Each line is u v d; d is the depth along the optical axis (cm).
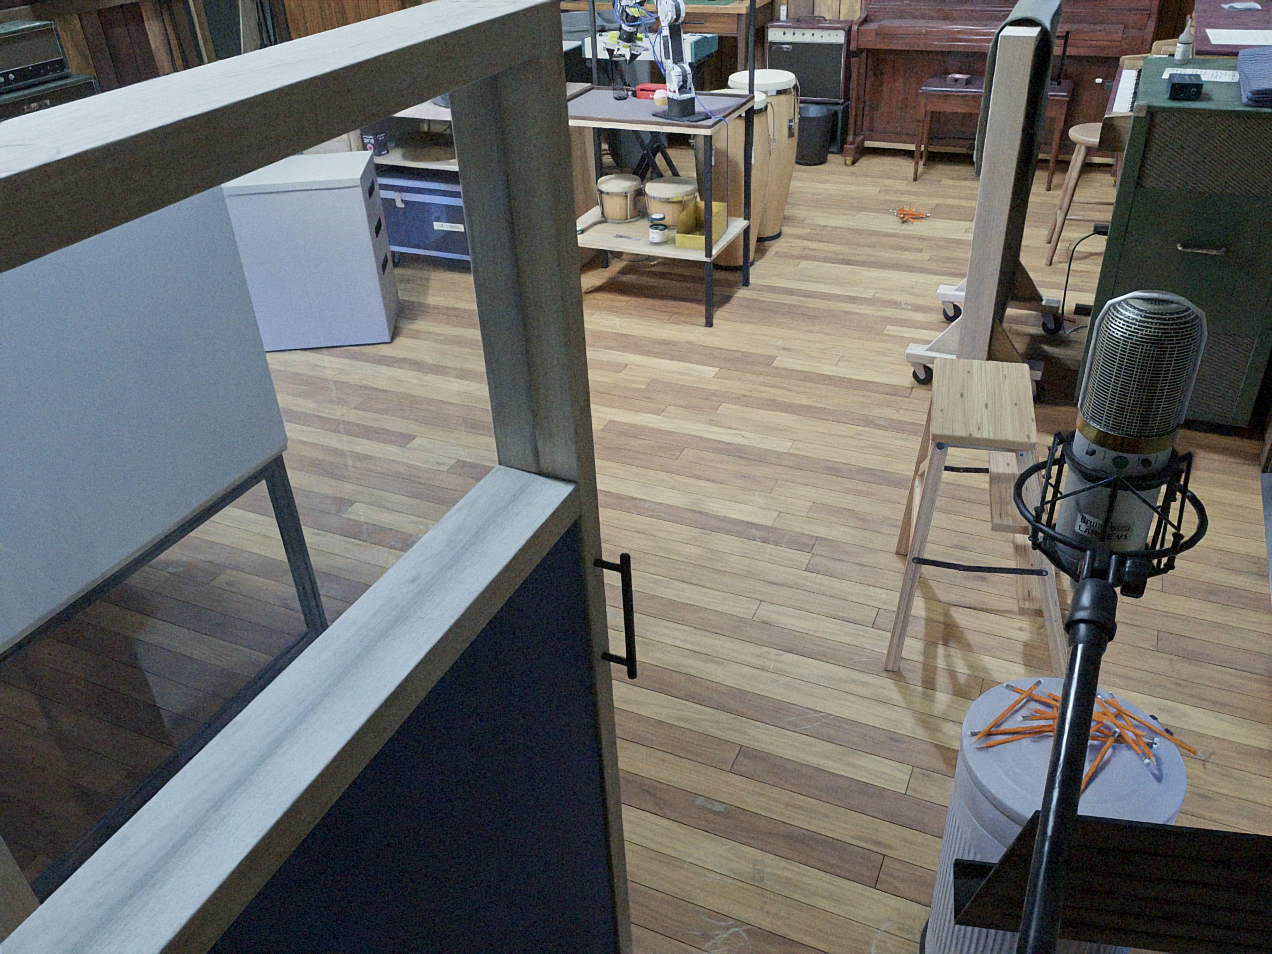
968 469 267.7
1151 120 296.6
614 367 395.8
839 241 500.2
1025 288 397.8
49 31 504.1
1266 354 315.0
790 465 331.0
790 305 438.1
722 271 474.0
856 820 214.0
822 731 235.0
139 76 597.1
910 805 216.6
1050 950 45.4
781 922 195.1
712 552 293.8
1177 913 75.3
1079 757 50.2
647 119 394.4
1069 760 50.1
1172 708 236.2
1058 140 534.8
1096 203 467.0
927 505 230.4
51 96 503.4
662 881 203.7
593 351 408.6
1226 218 300.9
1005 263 354.2
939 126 594.8
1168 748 154.1
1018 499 62.7
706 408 365.3
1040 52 324.1
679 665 255.3
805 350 401.0
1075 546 58.8
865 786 221.3
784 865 205.6
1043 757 152.1
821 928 193.7
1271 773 219.5
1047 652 253.5
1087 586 55.4
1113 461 58.0
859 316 425.5
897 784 221.4
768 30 613.5
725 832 212.9
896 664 249.3
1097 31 516.9
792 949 190.4
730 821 215.1
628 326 427.2
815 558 289.4
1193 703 237.2
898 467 327.2
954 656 253.7
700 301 445.9
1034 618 264.2
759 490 319.6
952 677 247.7
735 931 193.9
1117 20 526.0
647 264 485.6
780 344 406.5
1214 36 369.7
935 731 233.5
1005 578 278.3
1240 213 298.7
